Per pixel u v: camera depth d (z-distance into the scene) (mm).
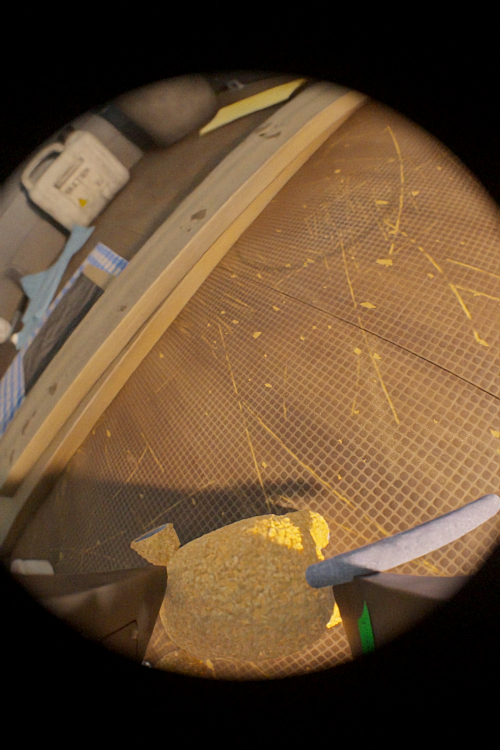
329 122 262
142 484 223
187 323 281
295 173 297
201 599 89
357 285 193
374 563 83
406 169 212
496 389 123
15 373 555
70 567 229
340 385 170
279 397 189
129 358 284
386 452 141
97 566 212
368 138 258
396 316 168
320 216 243
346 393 166
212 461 196
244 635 79
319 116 252
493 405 121
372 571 83
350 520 136
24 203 713
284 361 199
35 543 274
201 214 273
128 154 817
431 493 122
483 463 115
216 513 178
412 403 144
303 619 83
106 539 219
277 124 286
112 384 286
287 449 171
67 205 684
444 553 108
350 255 207
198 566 98
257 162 263
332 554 134
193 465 204
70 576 65
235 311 250
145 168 714
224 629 82
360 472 144
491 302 139
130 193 663
